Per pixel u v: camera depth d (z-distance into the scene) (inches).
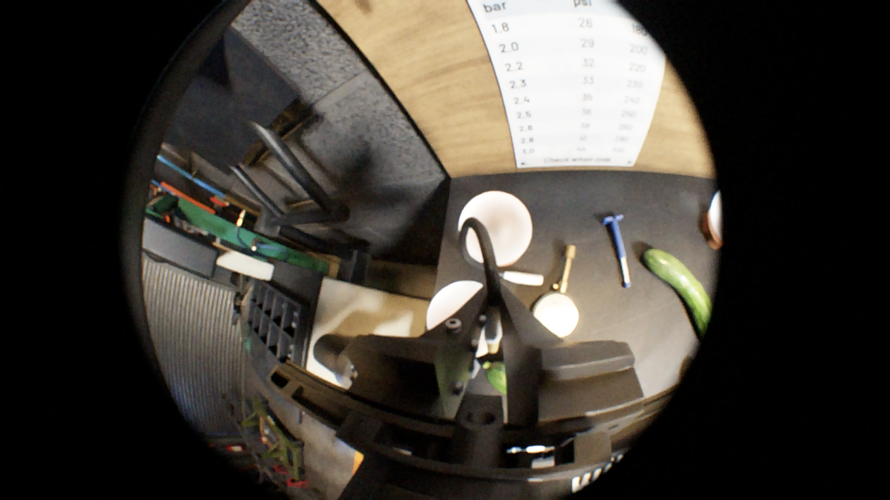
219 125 6.64
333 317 23.57
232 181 22.14
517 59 5.11
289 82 4.94
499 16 3.76
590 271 7.54
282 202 27.11
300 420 15.43
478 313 3.41
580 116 6.28
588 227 8.24
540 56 4.65
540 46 4.29
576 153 8.30
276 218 15.71
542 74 5.31
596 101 5.23
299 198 24.40
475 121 8.66
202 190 28.90
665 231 5.55
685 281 3.61
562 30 3.36
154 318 36.80
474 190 12.32
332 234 39.61
